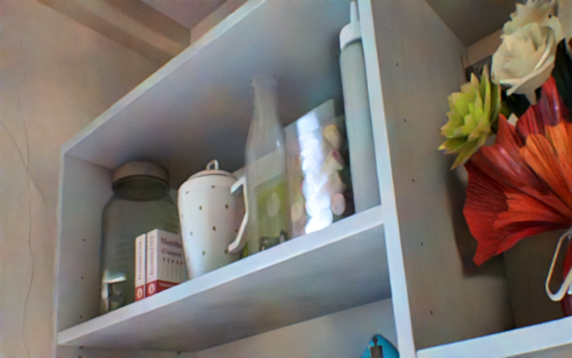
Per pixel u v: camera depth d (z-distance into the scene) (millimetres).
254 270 753
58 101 1278
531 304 849
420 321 604
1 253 1092
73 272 1124
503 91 742
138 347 1175
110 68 1421
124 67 1458
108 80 1407
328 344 1080
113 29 1406
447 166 780
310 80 1030
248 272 759
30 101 1221
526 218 621
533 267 857
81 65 1352
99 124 1091
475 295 750
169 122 1108
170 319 964
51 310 1149
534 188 633
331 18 884
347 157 796
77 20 1363
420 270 634
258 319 1051
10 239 1114
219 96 1045
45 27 1294
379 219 637
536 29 643
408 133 698
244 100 1066
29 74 1233
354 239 677
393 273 608
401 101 704
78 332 1016
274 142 1230
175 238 996
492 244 658
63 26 1335
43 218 1183
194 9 1504
